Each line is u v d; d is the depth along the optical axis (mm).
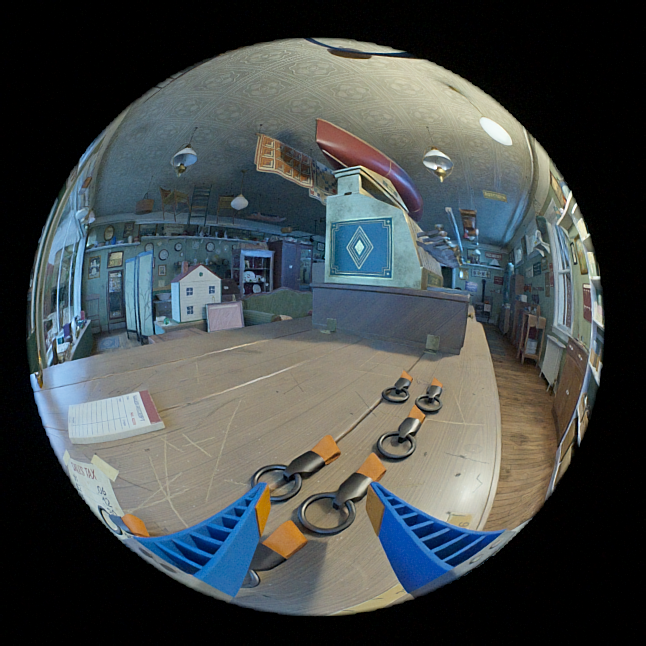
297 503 120
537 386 1765
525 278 3885
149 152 1618
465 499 96
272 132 2104
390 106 1319
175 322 2219
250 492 80
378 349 488
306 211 6195
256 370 356
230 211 5799
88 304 3223
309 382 322
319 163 2815
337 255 648
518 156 821
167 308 3381
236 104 1285
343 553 74
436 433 193
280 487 135
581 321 672
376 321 562
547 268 2055
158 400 226
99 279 3578
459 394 269
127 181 2130
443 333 460
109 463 90
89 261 3115
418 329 497
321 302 658
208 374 324
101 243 3212
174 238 5229
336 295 624
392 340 542
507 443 1060
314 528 94
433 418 221
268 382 315
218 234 6236
